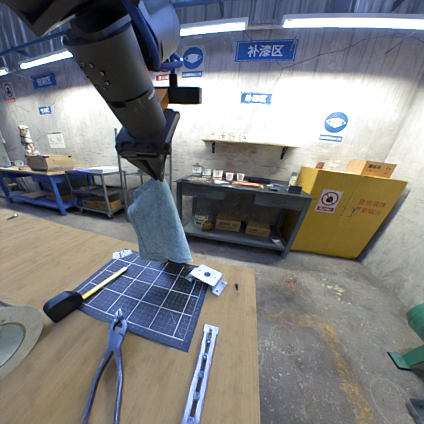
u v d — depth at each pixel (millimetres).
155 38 115
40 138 2455
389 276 1200
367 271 1405
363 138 1423
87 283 326
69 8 71
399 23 770
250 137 1710
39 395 148
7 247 408
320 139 1535
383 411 492
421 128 1109
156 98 152
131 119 152
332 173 1276
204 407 158
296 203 1304
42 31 87
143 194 267
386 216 1355
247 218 2177
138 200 269
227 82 1508
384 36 1040
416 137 1147
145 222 303
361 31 1066
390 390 556
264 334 834
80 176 2359
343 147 1510
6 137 2671
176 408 155
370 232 1406
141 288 333
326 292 1151
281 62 1317
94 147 2263
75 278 338
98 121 2052
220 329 259
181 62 157
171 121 191
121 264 401
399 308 987
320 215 1467
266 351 743
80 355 197
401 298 1055
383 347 739
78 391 159
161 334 241
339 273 1375
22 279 311
